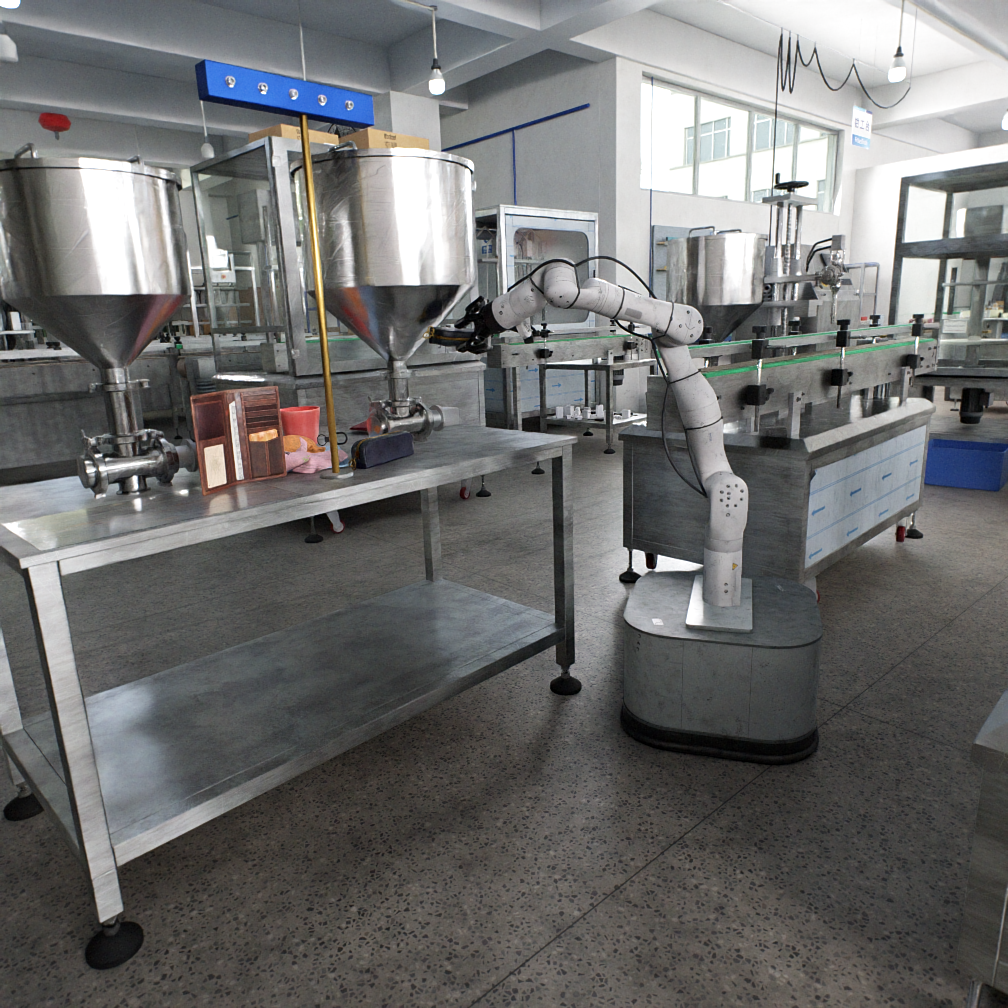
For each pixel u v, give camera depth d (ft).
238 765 4.733
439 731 6.247
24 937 4.275
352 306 5.530
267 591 9.688
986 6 19.800
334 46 22.289
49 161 3.863
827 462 8.033
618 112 21.292
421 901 4.429
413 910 4.363
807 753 5.640
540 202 24.071
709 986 3.802
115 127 30.736
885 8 21.846
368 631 6.705
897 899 4.310
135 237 4.155
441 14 17.543
